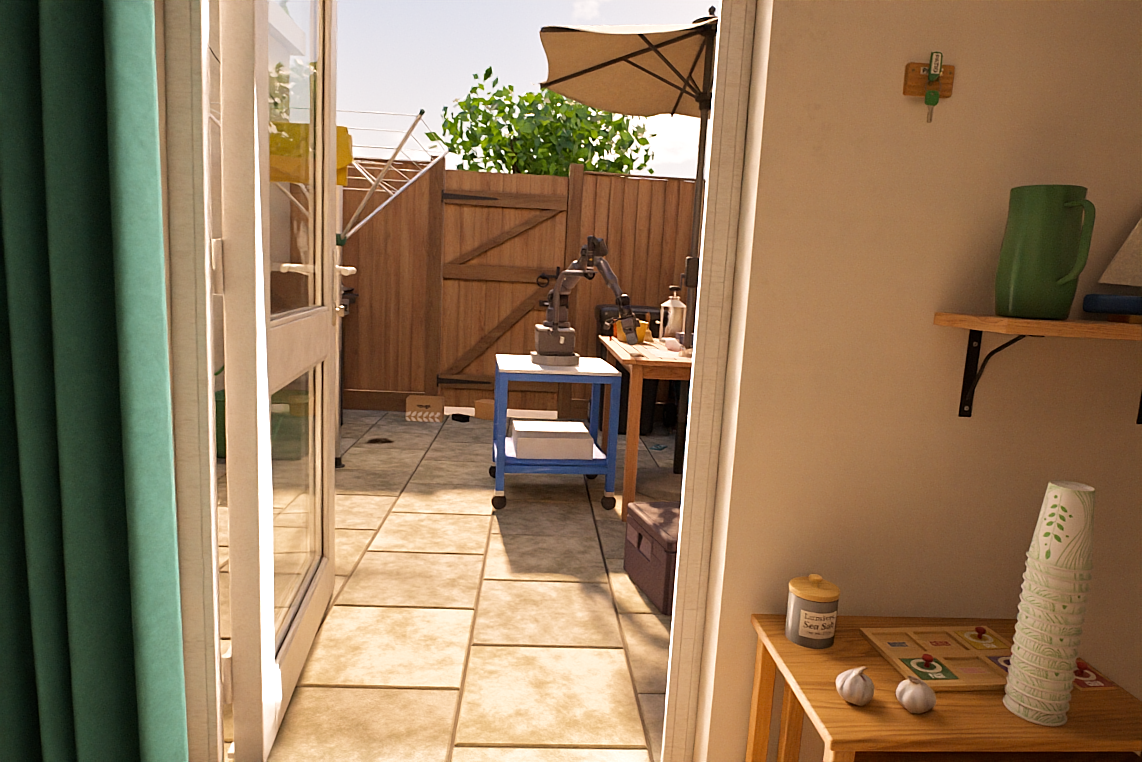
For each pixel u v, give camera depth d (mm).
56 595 1106
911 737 950
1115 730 986
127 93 990
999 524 1317
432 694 1831
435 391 5386
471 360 5368
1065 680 981
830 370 1254
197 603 1347
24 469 1037
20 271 1006
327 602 2256
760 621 1261
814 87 1181
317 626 2094
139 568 1079
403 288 5262
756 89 1227
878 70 1182
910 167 1209
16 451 1114
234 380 1380
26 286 1017
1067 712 1024
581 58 3357
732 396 1293
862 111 1191
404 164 5130
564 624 2240
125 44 980
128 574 1186
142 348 1051
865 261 1229
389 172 5132
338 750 1598
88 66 1022
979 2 1175
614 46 3343
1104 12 1188
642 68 3608
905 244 1228
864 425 1273
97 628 1120
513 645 2102
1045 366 1276
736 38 1248
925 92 1178
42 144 1032
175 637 1158
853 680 1012
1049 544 971
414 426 4928
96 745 1134
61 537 1113
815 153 1197
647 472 3819
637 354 3276
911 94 1182
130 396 1039
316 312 1972
